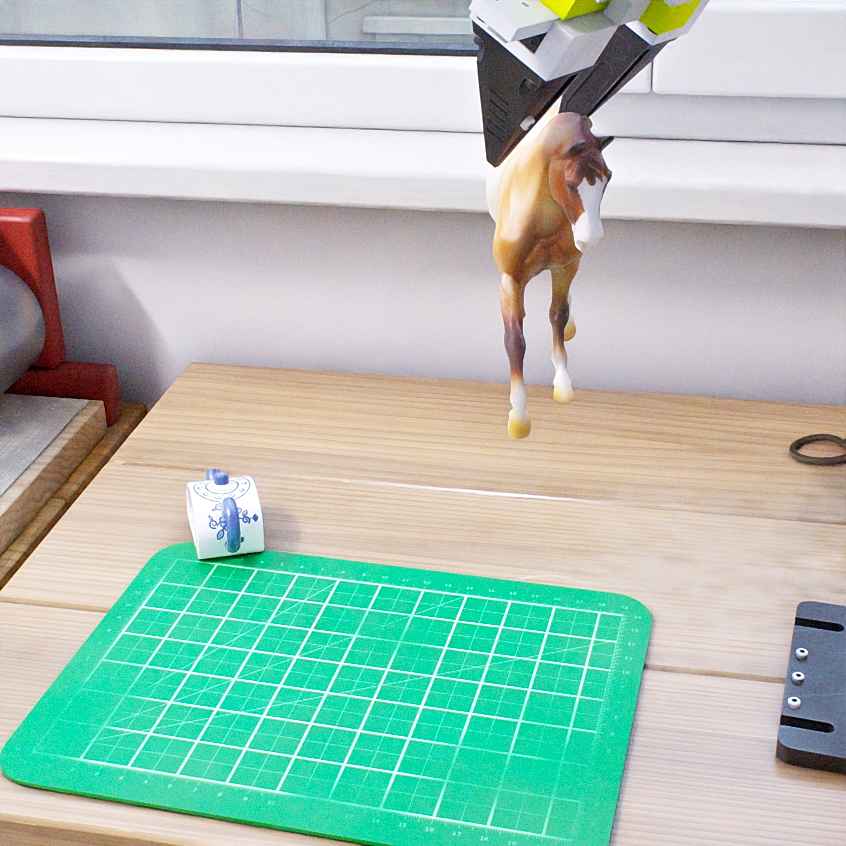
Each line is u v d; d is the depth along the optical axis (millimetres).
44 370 1087
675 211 945
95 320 1123
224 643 771
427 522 885
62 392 1090
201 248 1075
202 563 842
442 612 792
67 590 827
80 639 783
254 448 977
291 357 1102
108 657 762
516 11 510
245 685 737
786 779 670
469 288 1045
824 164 960
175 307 1103
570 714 710
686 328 1024
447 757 684
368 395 1047
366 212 1034
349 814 651
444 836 637
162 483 937
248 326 1097
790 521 875
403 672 744
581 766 676
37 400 1075
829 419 995
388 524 883
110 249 1091
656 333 1031
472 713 713
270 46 1078
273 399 1044
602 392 1042
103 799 669
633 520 881
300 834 645
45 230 1049
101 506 912
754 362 1026
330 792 664
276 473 945
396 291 1058
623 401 1028
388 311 1067
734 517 881
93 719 716
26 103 1109
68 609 809
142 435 998
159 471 951
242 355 1110
